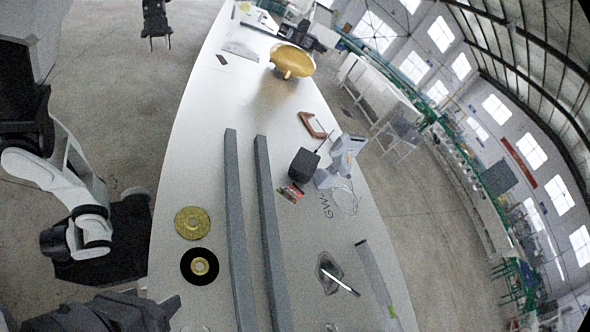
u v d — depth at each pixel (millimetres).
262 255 529
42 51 143
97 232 514
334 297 529
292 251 578
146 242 869
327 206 764
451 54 12785
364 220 813
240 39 1590
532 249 4583
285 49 1246
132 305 162
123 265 752
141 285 745
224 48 1294
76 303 108
